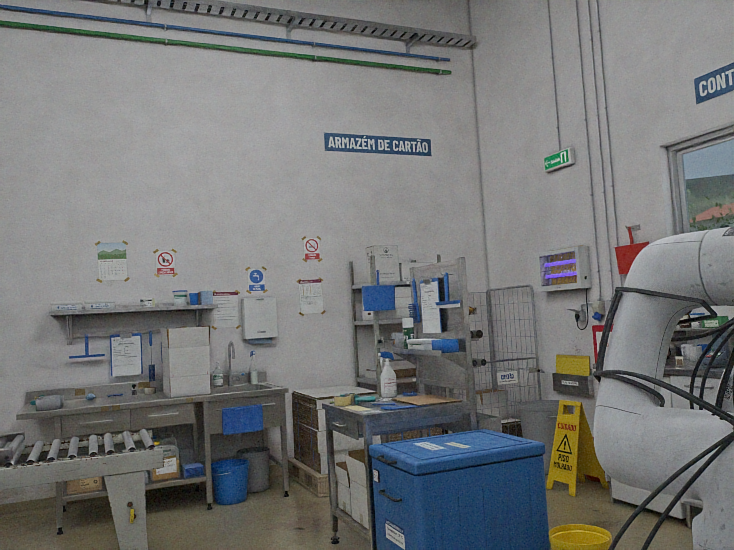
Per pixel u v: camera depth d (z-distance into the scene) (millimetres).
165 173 5322
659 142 4482
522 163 5897
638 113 4646
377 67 6175
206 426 4621
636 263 709
